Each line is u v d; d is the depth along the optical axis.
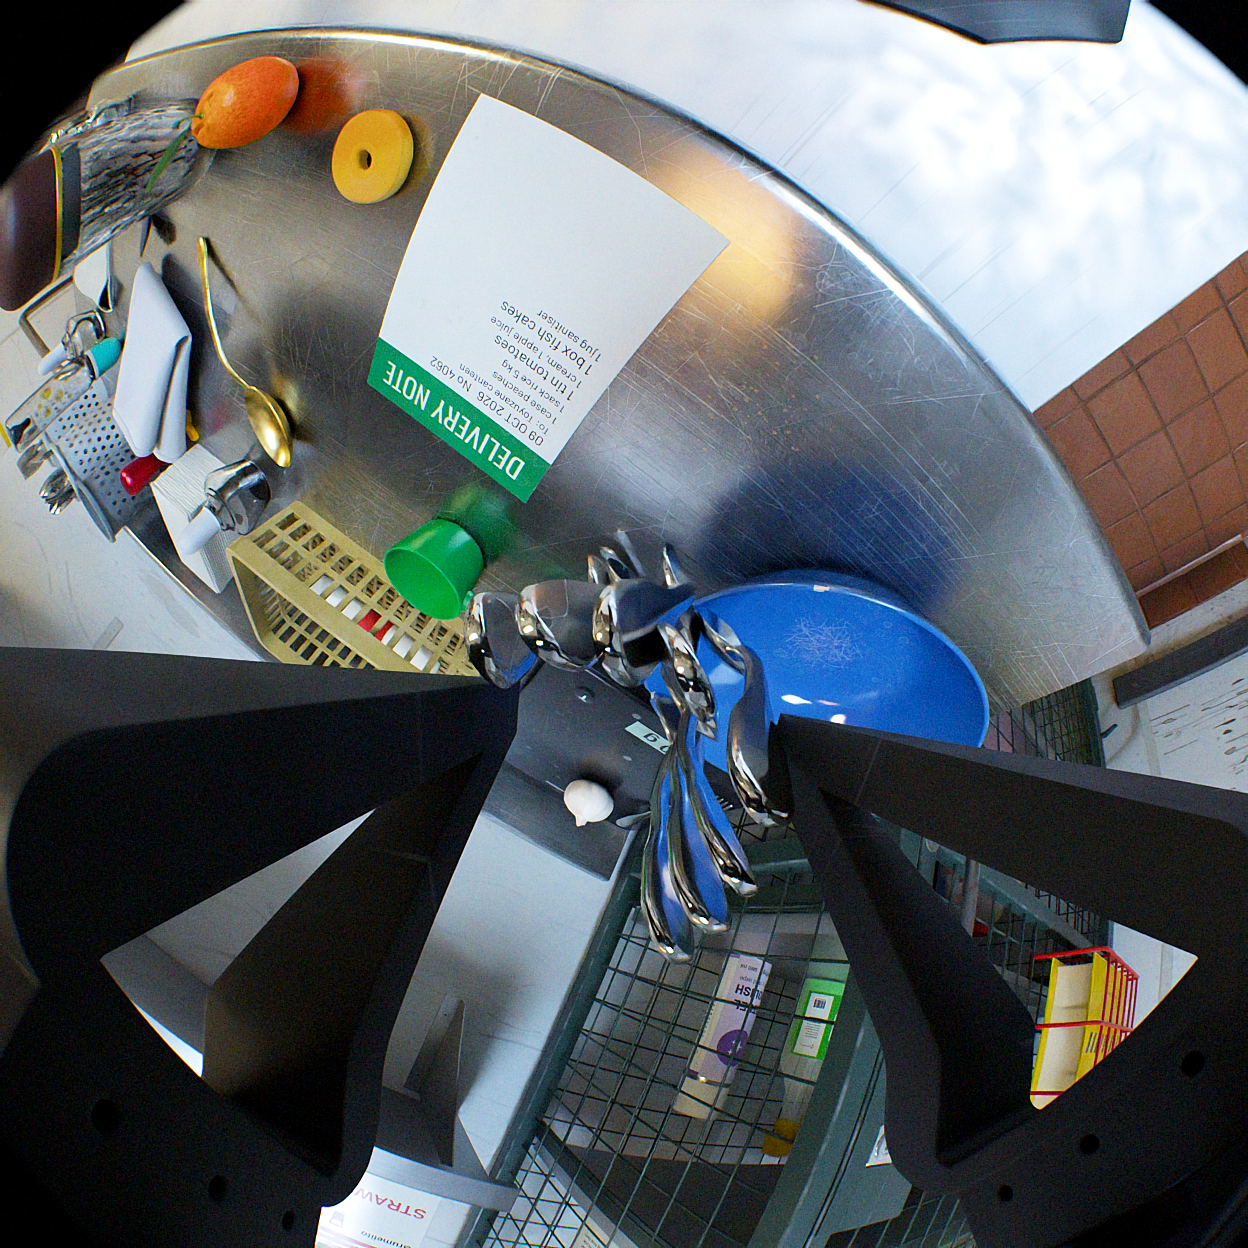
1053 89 0.063
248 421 0.335
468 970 0.566
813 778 0.074
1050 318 0.167
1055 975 0.400
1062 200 0.114
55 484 0.301
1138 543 0.879
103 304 0.218
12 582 0.297
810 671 0.339
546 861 0.687
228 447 0.375
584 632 0.064
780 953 0.525
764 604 0.307
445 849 0.055
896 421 0.199
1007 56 0.060
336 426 0.312
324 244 0.189
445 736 0.051
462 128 0.129
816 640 0.314
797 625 0.311
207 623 0.526
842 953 0.435
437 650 0.435
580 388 0.239
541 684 0.434
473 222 0.173
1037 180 0.113
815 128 0.138
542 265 0.188
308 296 0.221
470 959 0.574
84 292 0.189
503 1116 0.488
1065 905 0.780
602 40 0.113
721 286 0.178
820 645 0.317
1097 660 0.243
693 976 0.689
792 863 0.441
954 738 0.265
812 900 0.419
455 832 0.058
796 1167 0.212
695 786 0.080
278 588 0.361
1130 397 0.658
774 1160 0.628
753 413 0.223
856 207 0.167
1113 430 0.733
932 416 0.190
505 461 0.294
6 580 0.287
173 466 0.361
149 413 0.277
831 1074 0.254
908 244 0.172
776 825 0.059
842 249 0.148
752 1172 0.519
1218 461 0.609
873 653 0.305
